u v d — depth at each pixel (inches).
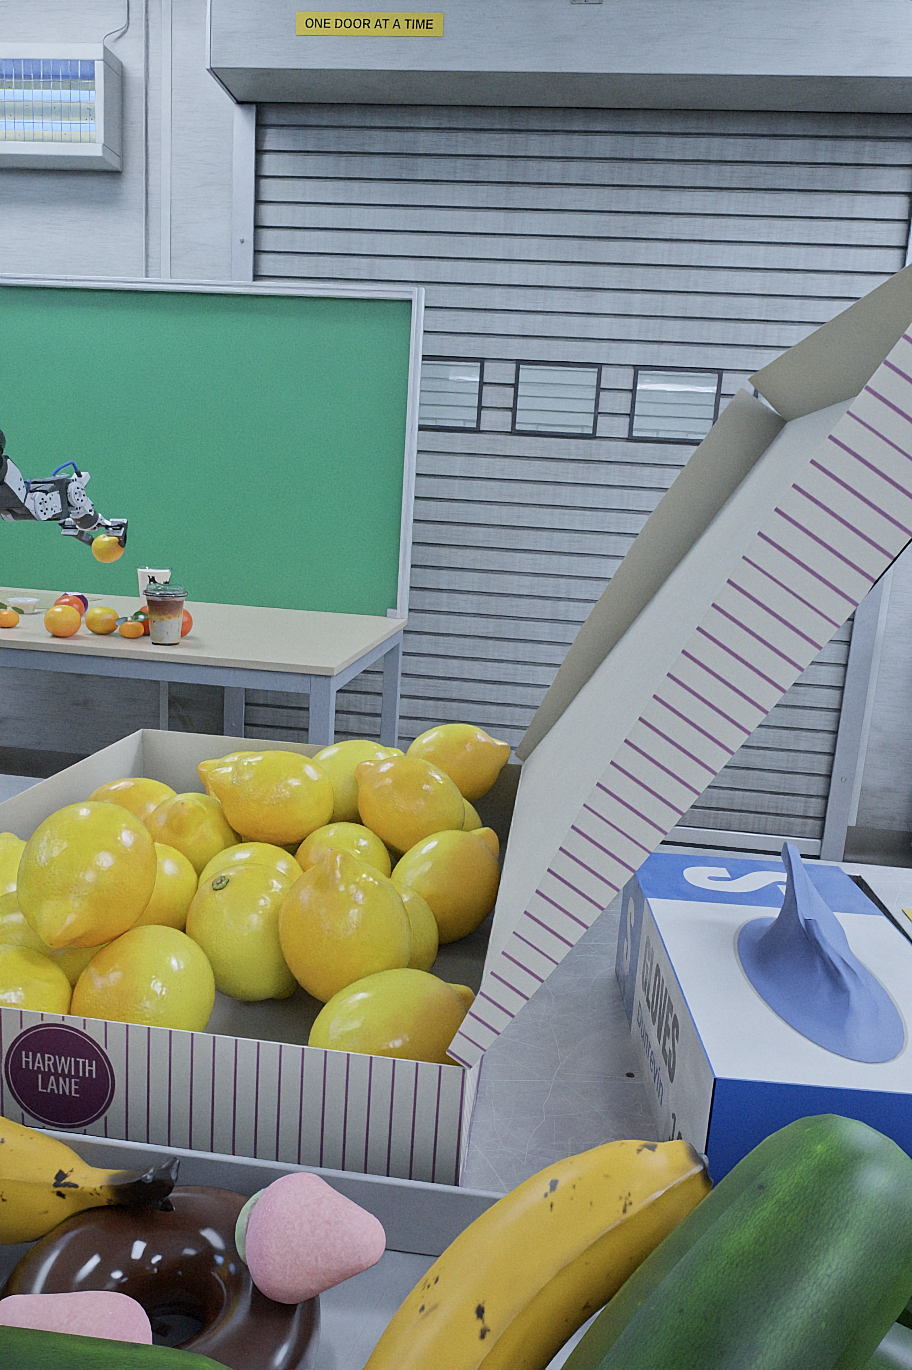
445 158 117.46
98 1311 8.73
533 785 24.79
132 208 124.89
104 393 114.78
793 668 11.88
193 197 123.71
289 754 23.89
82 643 84.36
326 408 111.48
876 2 99.43
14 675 139.00
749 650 11.90
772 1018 14.77
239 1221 10.52
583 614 125.34
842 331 17.85
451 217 118.31
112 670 83.83
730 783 127.12
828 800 125.10
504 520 124.33
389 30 105.39
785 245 114.77
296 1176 10.59
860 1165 7.81
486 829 23.19
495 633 127.19
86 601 100.72
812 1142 8.05
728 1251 7.54
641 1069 18.22
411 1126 13.84
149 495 116.32
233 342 111.56
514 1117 16.69
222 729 136.69
